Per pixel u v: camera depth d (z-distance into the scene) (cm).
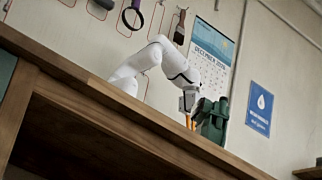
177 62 237.9
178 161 184.3
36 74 155.8
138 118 174.1
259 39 328.7
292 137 325.5
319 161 318.9
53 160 216.1
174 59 237.2
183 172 187.7
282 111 325.6
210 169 192.8
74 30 240.0
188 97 241.9
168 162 182.5
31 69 155.2
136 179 224.5
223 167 194.8
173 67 239.2
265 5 338.8
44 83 159.1
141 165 209.5
